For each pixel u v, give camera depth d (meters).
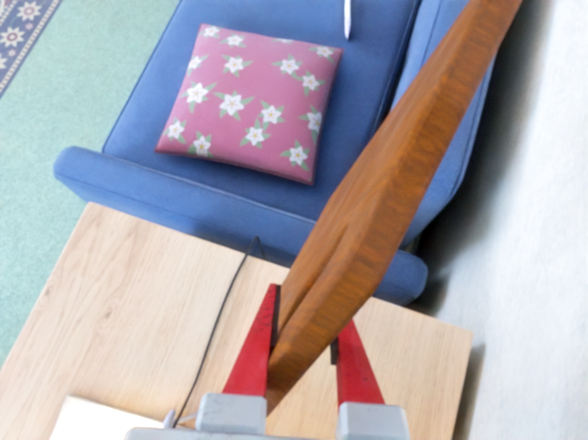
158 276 0.640
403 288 0.876
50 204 1.581
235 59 1.116
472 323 0.693
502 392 0.522
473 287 0.742
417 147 0.114
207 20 1.273
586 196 0.477
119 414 0.569
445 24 0.759
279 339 0.147
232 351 0.606
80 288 0.636
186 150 1.083
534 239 0.570
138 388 0.593
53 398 0.591
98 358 0.606
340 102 1.190
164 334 0.614
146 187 0.944
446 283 0.914
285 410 0.581
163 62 1.243
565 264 0.475
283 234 0.907
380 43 1.249
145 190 0.942
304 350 0.127
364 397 0.130
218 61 1.117
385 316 0.617
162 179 0.952
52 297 0.633
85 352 0.608
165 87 1.214
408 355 0.600
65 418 0.568
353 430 0.119
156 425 0.564
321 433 0.572
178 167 1.140
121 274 0.642
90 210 0.674
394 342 0.606
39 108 1.707
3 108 1.709
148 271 0.643
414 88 0.179
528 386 0.469
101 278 0.641
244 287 0.633
